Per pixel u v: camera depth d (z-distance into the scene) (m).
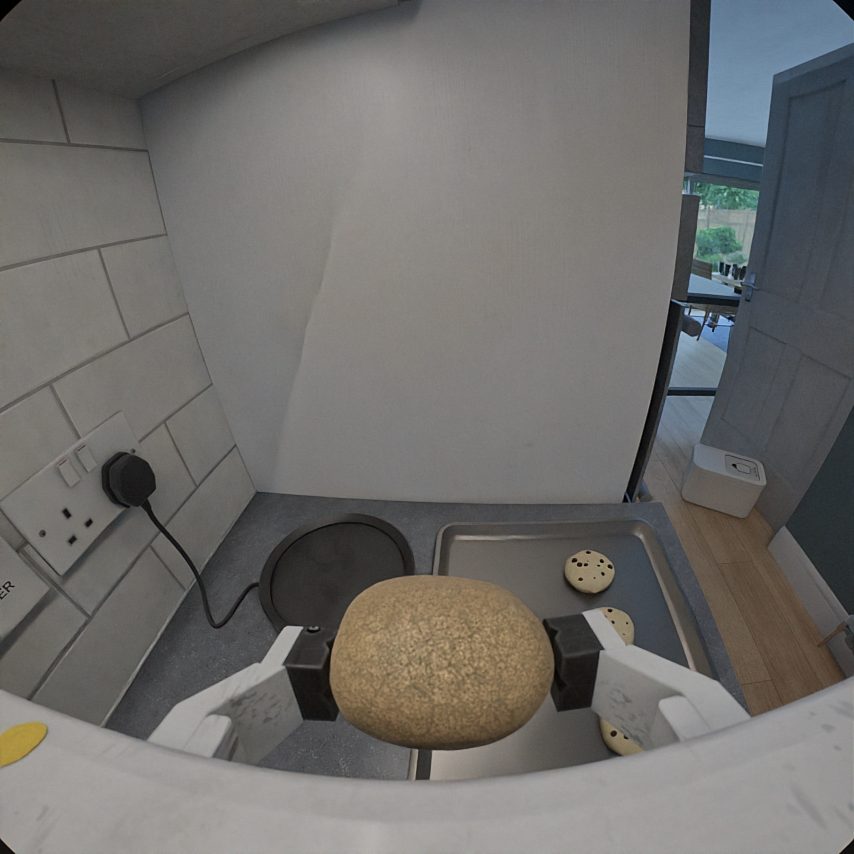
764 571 1.147
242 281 0.359
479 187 0.284
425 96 0.244
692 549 1.328
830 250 0.895
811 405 1.092
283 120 0.264
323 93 0.248
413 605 0.064
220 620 0.342
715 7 1.070
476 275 0.329
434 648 0.056
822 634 0.855
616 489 0.441
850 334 0.873
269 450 0.489
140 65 0.197
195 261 0.350
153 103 0.253
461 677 0.053
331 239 0.326
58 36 0.130
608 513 0.437
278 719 0.062
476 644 0.056
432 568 0.397
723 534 1.358
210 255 0.345
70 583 0.229
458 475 0.463
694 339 3.600
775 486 1.306
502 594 0.070
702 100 0.205
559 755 0.215
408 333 0.370
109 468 0.269
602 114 0.230
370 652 0.057
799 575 1.023
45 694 0.184
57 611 0.212
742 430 1.558
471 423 0.419
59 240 0.212
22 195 0.173
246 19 0.183
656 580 0.339
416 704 0.051
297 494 0.529
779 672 0.811
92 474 0.257
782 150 0.987
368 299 0.356
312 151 0.279
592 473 0.433
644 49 0.192
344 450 0.468
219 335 0.400
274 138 0.274
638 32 0.186
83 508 0.246
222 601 0.364
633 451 0.407
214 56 0.222
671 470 1.784
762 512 1.385
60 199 0.204
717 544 1.320
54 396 0.225
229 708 0.053
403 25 0.210
